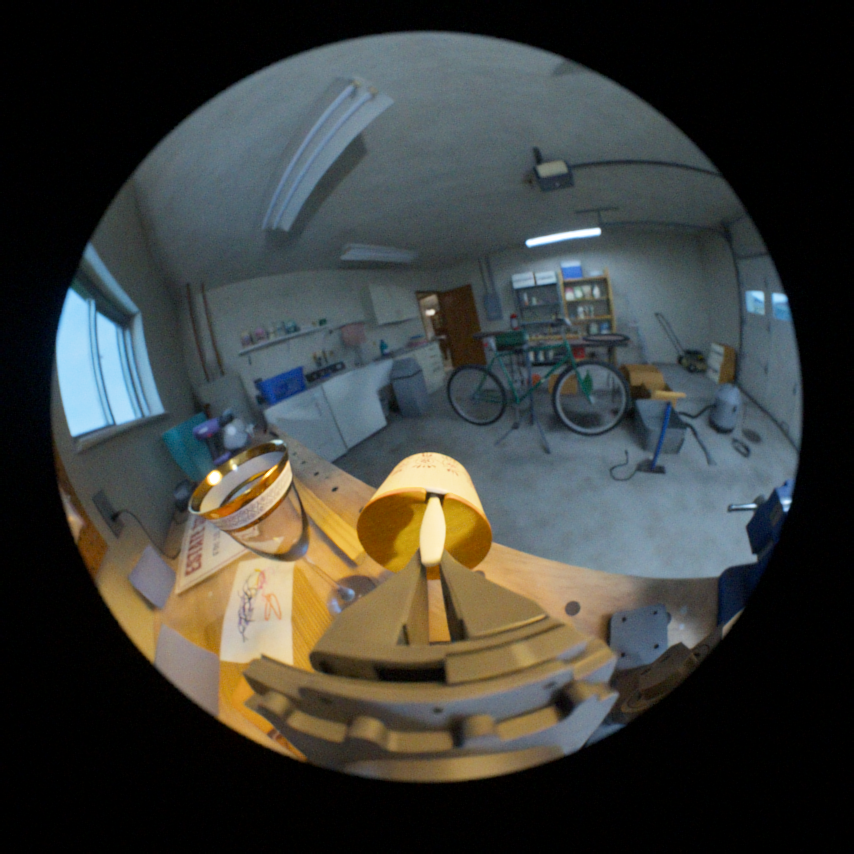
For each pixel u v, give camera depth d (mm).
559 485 1244
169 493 414
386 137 630
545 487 1276
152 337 585
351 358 3270
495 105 346
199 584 159
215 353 1551
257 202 785
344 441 2441
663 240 1448
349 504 379
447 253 3455
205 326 1560
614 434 1474
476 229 2490
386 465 2061
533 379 2821
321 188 980
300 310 2532
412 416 3073
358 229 1866
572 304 3308
